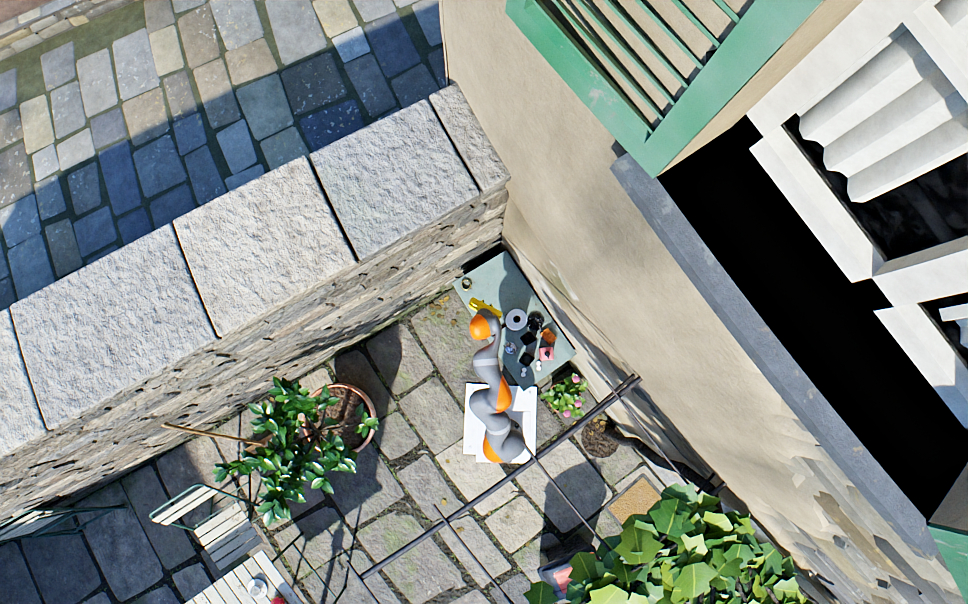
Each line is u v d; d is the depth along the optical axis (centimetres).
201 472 243.0
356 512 274.7
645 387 205.6
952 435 95.9
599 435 367.1
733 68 70.1
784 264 104.3
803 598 162.7
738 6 66.3
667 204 102.3
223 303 140.7
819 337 98.6
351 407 288.2
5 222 240.7
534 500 325.1
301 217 166.5
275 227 160.8
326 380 314.3
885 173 100.9
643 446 290.0
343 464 200.1
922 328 99.5
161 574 195.7
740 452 152.4
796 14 58.4
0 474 96.0
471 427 336.9
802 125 113.9
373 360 335.6
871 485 85.6
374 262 195.3
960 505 83.0
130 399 132.0
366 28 448.9
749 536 172.6
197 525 202.4
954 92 82.3
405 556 270.9
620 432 374.2
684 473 225.0
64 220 265.6
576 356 337.4
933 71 87.2
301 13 429.8
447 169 199.0
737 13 67.0
